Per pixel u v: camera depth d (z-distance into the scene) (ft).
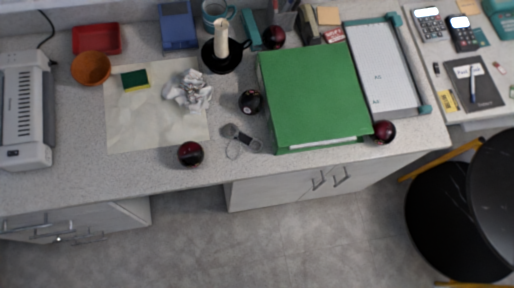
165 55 3.740
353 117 3.348
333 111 3.356
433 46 4.206
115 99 3.546
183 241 5.880
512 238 4.020
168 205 6.053
